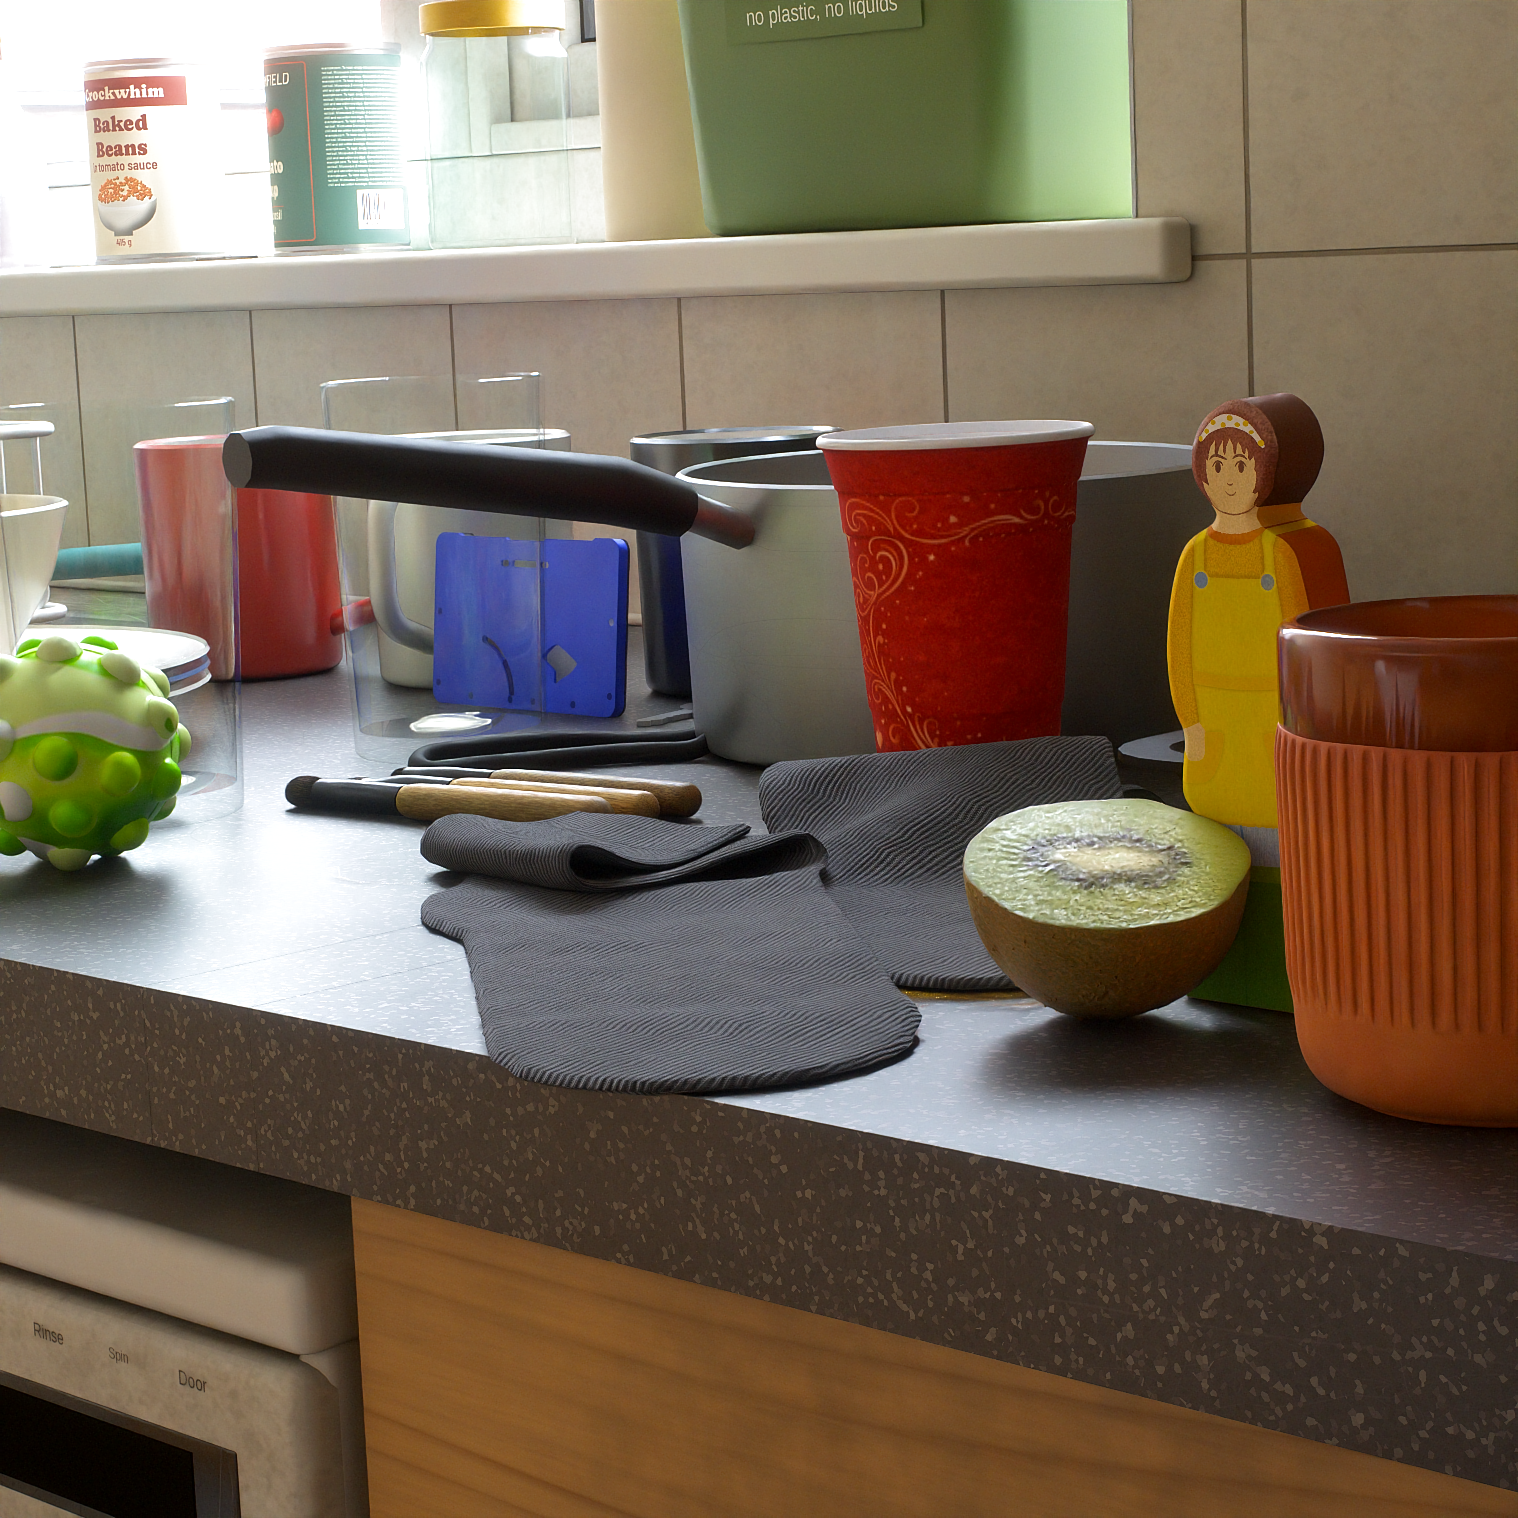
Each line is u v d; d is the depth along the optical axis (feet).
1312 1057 2.067
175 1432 2.678
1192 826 2.337
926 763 3.001
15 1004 2.703
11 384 6.042
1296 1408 1.865
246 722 4.077
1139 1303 1.933
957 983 2.426
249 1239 2.647
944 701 3.134
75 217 6.758
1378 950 1.993
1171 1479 2.028
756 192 4.746
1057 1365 1.983
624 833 2.974
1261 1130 2.031
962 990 2.434
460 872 3.007
